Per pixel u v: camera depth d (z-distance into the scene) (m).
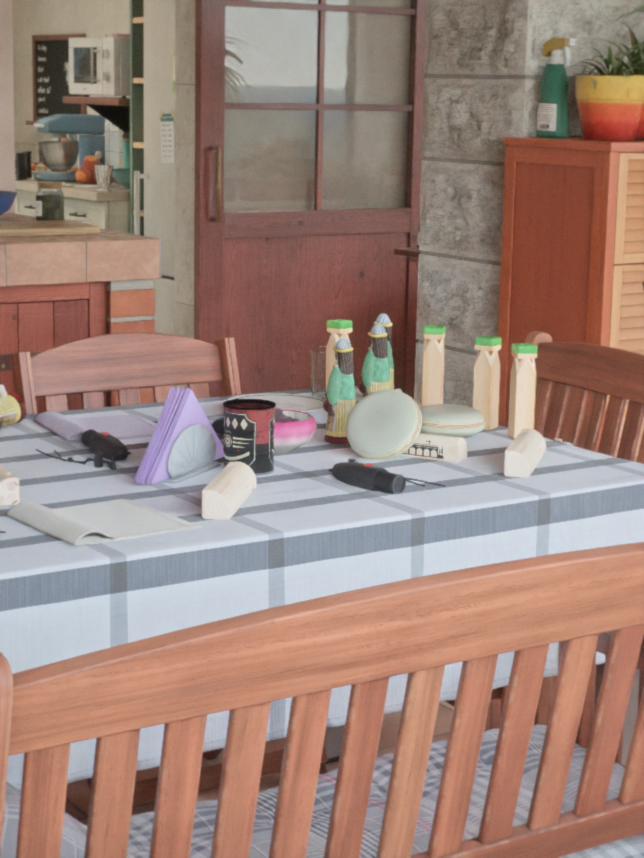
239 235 5.984
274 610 1.654
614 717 1.988
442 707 3.948
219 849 1.721
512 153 4.439
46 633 2.191
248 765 1.699
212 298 5.969
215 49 5.807
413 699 1.792
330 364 3.296
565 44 4.363
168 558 2.275
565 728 1.947
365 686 1.746
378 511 2.498
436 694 1.809
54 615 2.193
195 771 1.664
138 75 7.668
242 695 1.651
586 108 4.261
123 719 1.582
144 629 2.268
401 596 1.717
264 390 6.167
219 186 5.852
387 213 6.314
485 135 4.625
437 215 4.823
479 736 1.872
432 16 4.753
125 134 8.053
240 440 2.707
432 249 4.874
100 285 4.101
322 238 6.191
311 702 1.713
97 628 2.234
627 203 4.202
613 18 4.602
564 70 4.319
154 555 2.262
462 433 3.011
